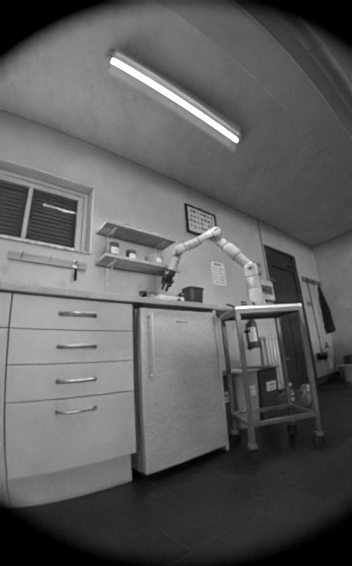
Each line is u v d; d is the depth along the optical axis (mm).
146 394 1209
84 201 2069
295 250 4161
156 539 677
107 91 1667
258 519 745
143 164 2422
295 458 1213
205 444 1339
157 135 2099
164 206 2479
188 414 1326
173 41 1374
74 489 962
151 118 1929
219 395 1498
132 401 1181
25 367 942
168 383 1303
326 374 3740
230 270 2876
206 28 1181
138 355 1275
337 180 2807
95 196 2010
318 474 1000
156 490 1018
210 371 1505
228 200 3111
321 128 1886
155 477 1150
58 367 1021
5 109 1660
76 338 1101
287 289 3660
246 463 1233
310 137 2184
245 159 2445
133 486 1061
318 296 4276
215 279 2665
